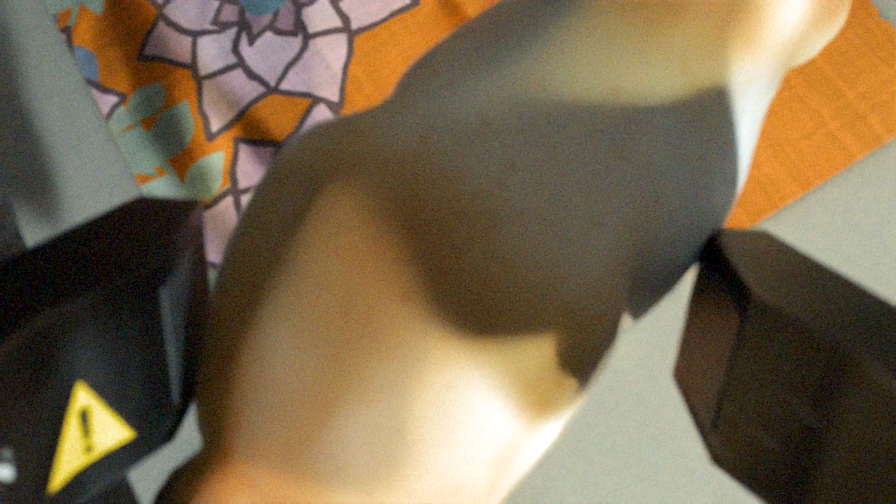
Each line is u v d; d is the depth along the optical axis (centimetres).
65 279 8.4
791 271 9.7
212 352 9.6
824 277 9.6
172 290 9.4
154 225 9.7
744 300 9.4
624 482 19.7
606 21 9.5
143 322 8.9
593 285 8.7
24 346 7.5
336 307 8.6
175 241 9.5
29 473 7.9
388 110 9.4
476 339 8.3
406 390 8.4
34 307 7.8
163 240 9.4
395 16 23.9
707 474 19.5
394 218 8.5
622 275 9.1
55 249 9.0
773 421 9.2
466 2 23.8
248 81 23.9
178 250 9.7
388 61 23.5
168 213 10.1
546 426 8.9
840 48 22.0
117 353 8.7
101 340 8.5
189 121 23.8
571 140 9.0
